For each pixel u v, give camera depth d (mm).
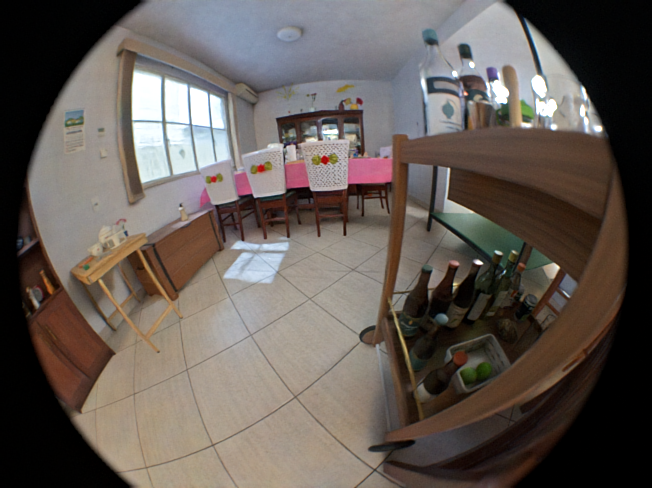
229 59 1443
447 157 169
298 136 3210
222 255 1675
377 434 367
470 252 1305
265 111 3263
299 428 412
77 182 358
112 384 312
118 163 720
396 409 439
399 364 421
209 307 999
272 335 818
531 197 127
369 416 436
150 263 866
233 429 377
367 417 433
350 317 896
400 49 1453
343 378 596
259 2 511
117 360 462
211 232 1590
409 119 2536
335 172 1516
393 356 422
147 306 954
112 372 374
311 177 1569
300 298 1062
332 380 592
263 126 3451
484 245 962
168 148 1294
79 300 393
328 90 2992
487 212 230
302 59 1905
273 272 1339
